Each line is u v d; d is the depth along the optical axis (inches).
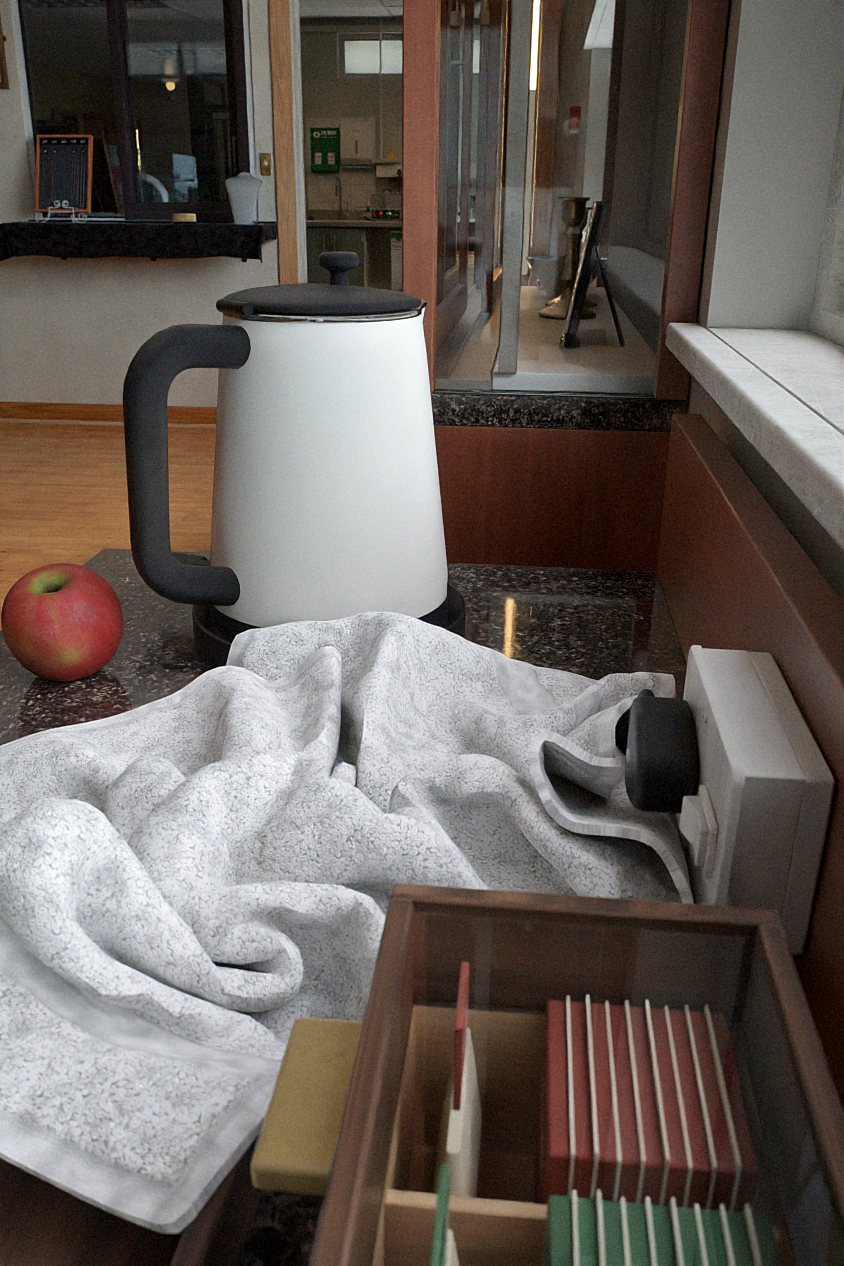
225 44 186.01
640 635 28.08
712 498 23.72
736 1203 9.44
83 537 141.29
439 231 262.24
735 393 24.11
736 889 14.27
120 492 162.99
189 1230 10.24
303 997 14.95
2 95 190.53
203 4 184.22
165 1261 11.11
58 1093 11.61
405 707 21.68
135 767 17.88
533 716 20.48
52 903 12.58
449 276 357.17
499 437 39.93
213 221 194.68
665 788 15.95
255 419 23.59
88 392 210.36
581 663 26.35
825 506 16.40
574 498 40.53
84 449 190.62
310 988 15.03
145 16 185.92
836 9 31.73
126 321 204.07
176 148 193.90
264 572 24.48
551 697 23.27
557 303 59.04
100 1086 11.70
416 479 24.73
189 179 195.76
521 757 19.79
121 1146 11.10
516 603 30.23
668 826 17.31
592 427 39.41
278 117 186.49
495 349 45.61
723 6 33.75
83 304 203.68
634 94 62.56
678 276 37.05
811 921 14.41
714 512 23.38
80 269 201.15
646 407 38.92
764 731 14.71
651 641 27.70
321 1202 12.11
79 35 186.76
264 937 13.96
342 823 14.66
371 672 21.14
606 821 16.50
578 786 19.04
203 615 27.11
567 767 17.75
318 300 22.75
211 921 13.86
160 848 14.98
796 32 32.08
